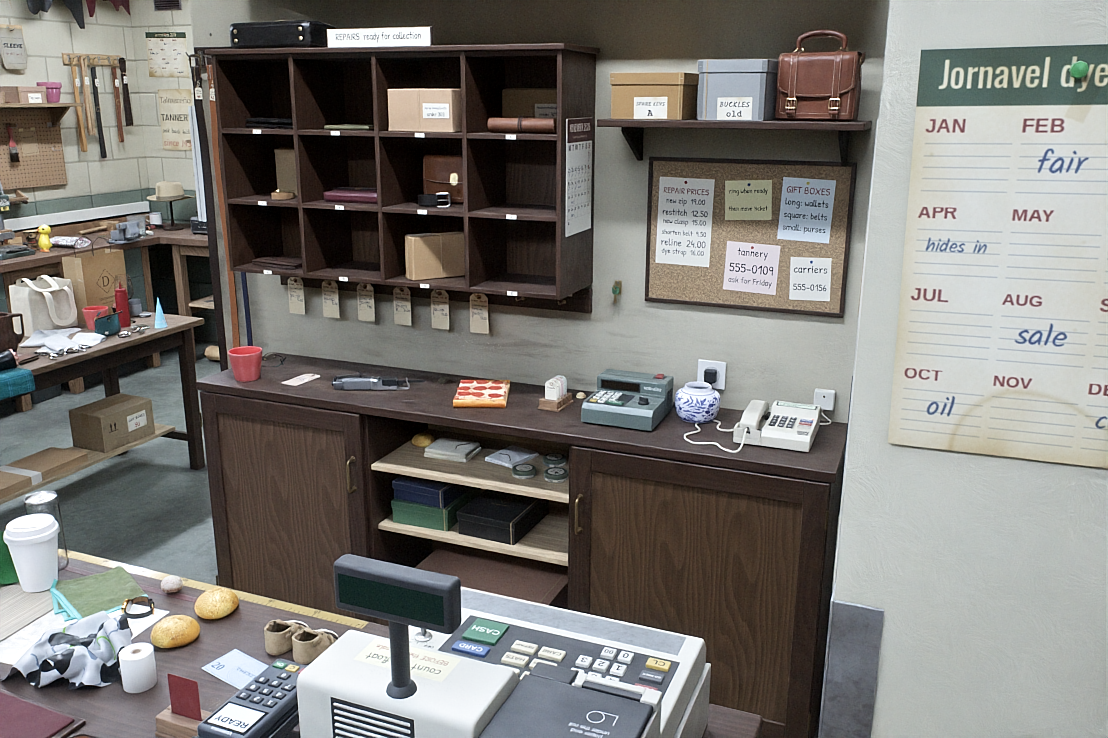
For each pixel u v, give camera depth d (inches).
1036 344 20.34
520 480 111.87
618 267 113.41
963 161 20.00
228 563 128.26
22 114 236.04
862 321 21.71
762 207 104.76
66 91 248.17
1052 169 19.42
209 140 131.55
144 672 57.42
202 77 129.39
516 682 44.59
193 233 254.38
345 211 124.23
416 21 115.45
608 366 117.09
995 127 19.62
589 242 112.52
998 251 20.18
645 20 105.06
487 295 120.15
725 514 99.26
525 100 108.75
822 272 104.01
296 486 120.70
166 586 68.34
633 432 104.33
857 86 93.57
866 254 21.31
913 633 23.07
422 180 119.49
